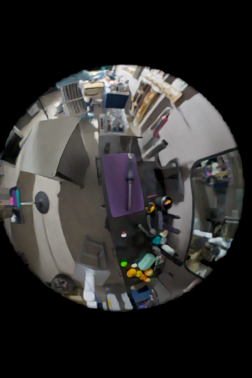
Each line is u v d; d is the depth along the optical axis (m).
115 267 1.179
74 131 0.418
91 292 0.267
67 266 0.944
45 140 0.328
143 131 0.717
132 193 0.462
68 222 1.085
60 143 0.356
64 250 0.996
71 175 0.615
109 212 0.472
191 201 0.371
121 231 0.479
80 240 1.100
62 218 1.065
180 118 0.298
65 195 1.110
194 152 0.303
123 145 0.522
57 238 0.996
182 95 0.174
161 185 0.569
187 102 0.186
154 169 0.564
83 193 1.182
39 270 0.631
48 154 0.335
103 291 1.000
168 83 0.172
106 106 0.874
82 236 1.117
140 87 0.362
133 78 0.422
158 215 0.542
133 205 0.505
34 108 0.583
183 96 0.178
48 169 0.334
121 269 0.452
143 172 0.537
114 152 0.504
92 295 0.234
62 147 0.359
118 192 0.489
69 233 1.068
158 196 0.556
